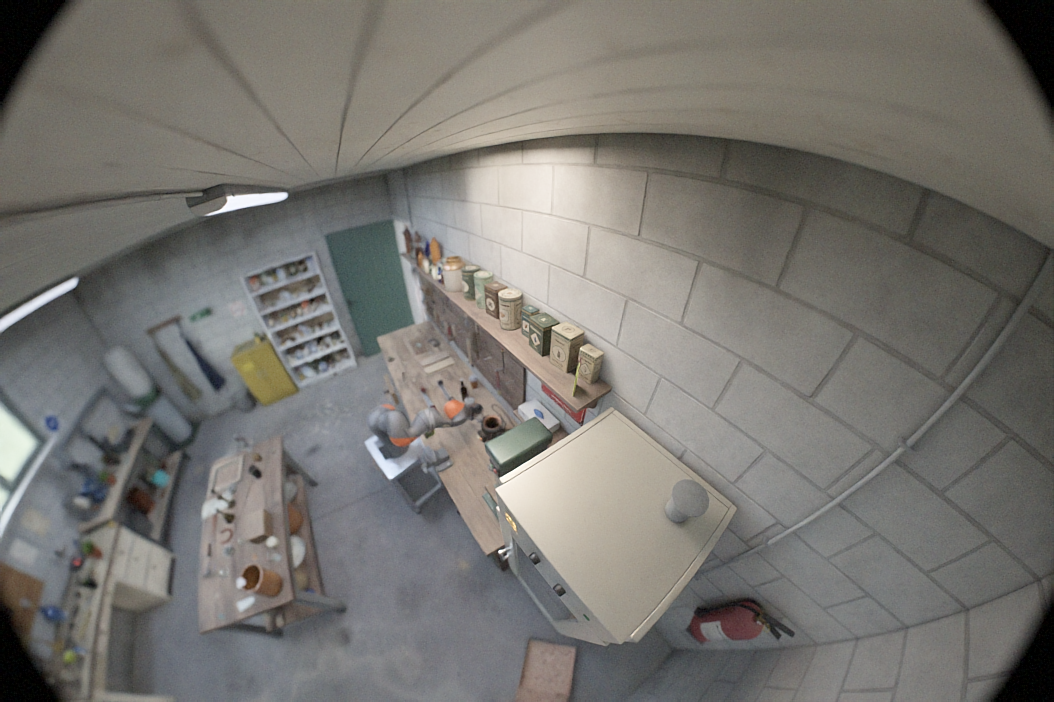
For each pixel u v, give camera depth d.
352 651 1.230
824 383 0.431
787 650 0.541
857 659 0.267
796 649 0.508
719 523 0.651
